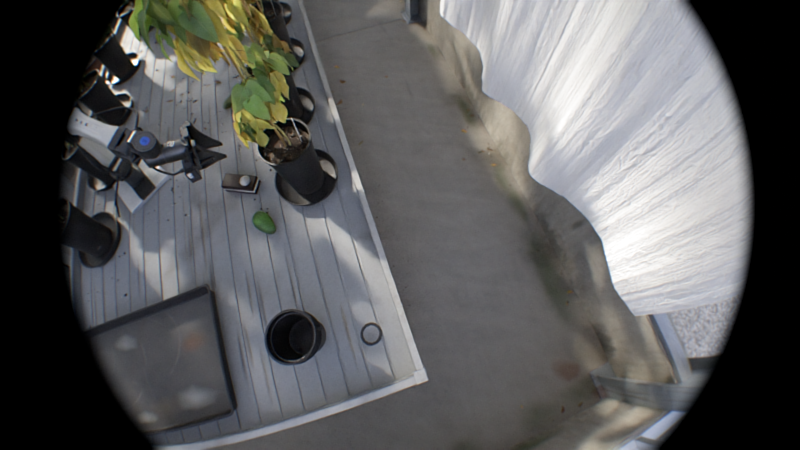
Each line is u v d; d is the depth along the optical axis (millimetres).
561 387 1425
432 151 1976
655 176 794
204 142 845
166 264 941
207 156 820
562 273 1651
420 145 1996
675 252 738
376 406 1417
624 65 693
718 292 628
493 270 1667
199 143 838
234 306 889
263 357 832
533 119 1284
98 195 1052
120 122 1168
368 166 1941
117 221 993
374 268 928
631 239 928
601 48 771
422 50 2345
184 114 1192
